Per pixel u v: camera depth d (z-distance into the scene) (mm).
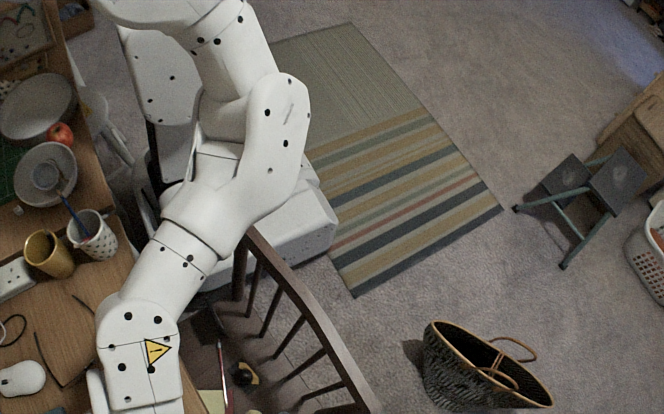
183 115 742
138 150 1677
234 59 390
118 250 735
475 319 1540
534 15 2659
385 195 1737
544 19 2662
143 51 569
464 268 1635
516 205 1793
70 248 719
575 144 2081
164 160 907
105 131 1250
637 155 1549
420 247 1648
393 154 1843
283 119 428
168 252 390
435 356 1272
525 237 1747
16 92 840
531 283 1645
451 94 2090
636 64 2666
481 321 1539
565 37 2600
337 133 1853
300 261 1433
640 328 1611
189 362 918
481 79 2190
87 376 352
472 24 2441
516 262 1682
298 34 2143
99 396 335
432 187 1791
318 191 1357
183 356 923
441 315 1530
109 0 300
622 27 2923
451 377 1263
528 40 2476
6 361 597
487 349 1254
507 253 1696
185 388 643
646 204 1975
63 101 861
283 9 2234
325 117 1887
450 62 2215
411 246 1644
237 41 382
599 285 1687
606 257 1765
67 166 774
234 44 382
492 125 2032
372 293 1536
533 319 1569
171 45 589
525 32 2517
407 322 1501
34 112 835
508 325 1544
